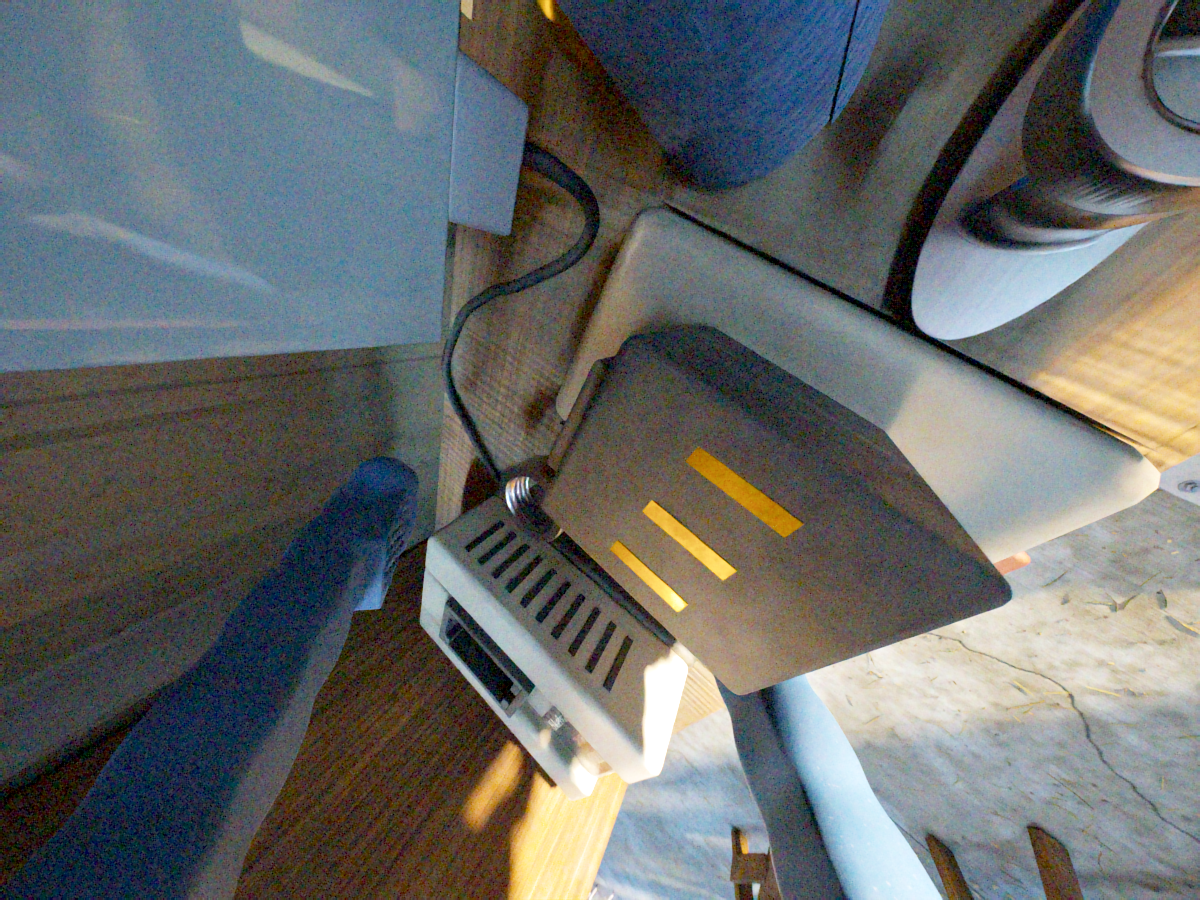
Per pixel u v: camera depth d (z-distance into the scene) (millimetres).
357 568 78
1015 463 55
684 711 204
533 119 133
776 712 68
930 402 59
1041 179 52
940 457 60
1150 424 75
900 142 82
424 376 255
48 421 123
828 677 1183
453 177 66
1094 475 51
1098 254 68
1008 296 76
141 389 137
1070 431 52
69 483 139
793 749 62
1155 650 721
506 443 215
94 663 177
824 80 67
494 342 189
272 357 168
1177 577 671
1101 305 74
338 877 166
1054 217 57
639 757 128
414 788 198
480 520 187
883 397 62
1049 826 948
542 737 182
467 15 156
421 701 231
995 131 70
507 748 226
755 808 1646
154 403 143
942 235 79
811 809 55
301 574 67
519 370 186
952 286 80
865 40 65
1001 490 57
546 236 147
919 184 83
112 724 180
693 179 102
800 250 100
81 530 149
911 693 1040
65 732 166
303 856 168
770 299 67
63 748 166
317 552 74
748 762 70
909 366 59
